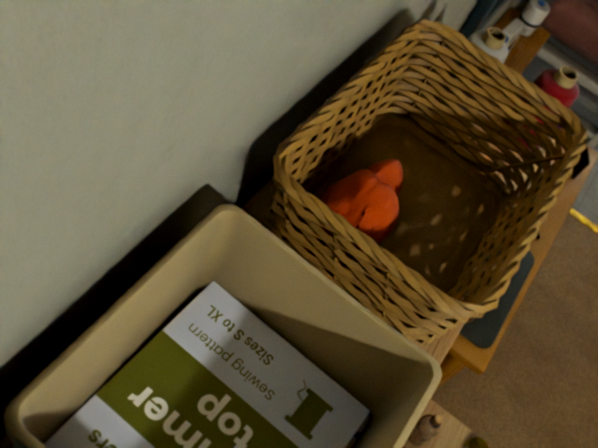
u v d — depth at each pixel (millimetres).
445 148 703
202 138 410
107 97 280
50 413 399
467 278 569
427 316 482
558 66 1860
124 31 259
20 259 308
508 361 2349
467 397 2226
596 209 2908
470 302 469
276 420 468
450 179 689
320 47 501
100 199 340
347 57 592
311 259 527
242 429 458
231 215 453
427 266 619
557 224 1689
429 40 645
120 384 451
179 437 443
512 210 627
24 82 227
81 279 390
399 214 644
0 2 193
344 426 479
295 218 505
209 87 368
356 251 484
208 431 451
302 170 562
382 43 681
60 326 411
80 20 231
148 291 419
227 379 474
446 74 660
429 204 662
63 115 260
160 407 450
